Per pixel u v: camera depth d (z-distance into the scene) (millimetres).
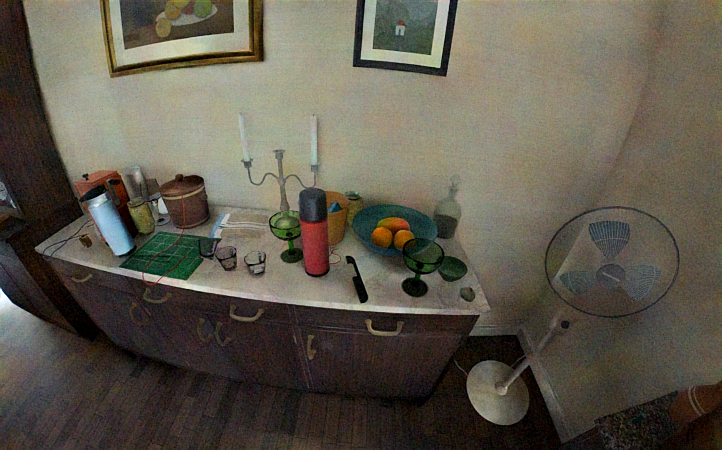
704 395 345
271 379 946
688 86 525
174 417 870
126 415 794
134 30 613
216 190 988
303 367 862
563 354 1083
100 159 886
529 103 792
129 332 843
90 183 555
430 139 877
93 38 604
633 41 627
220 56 693
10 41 440
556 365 1114
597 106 775
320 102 810
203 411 936
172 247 728
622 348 756
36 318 1000
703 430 228
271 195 1002
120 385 903
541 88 761
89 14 550
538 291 1313
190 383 1036
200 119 825
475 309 645
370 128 859
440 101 805
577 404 905
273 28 676
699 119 505
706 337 446
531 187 969
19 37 473
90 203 526
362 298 639
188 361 925
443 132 862
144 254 676
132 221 737
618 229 587
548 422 1010
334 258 785
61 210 883
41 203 765
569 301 790
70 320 913
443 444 950
